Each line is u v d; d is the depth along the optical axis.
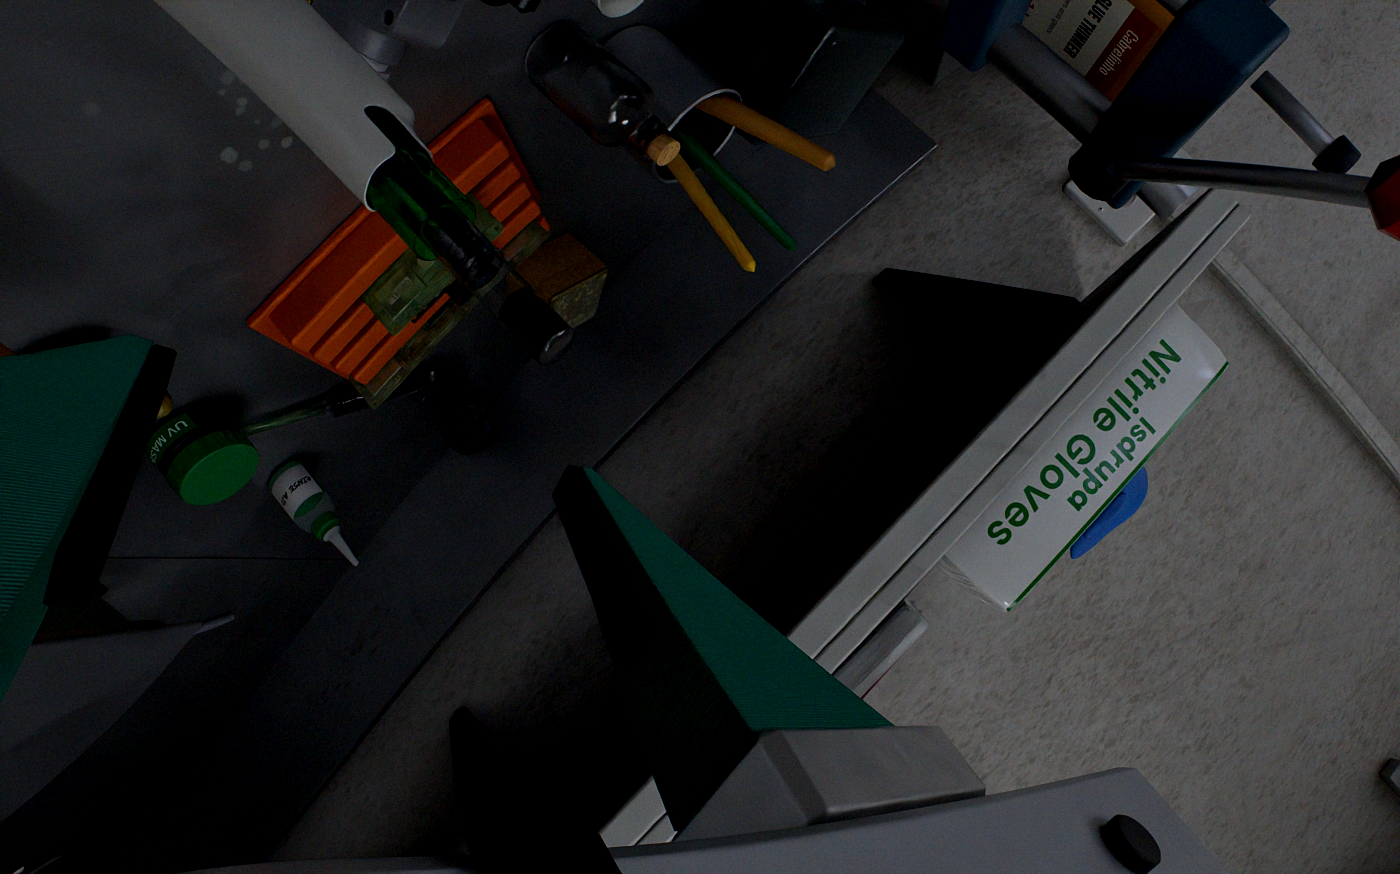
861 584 0.400
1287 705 0.726
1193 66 0.250
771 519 0.667
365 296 0.326
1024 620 0.692
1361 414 0.742
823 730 0.070
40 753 0.251
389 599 0.581
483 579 0.595
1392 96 0.806
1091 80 0.573
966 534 0.429
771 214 0.648
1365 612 0.746
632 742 0.637
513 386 0.608
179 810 0.535
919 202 0.704
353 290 0.315
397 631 0.580
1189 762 0.707
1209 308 0.740
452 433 0.528
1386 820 0.738
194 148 0.221
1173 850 0.069
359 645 0.573
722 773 0.069
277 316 0.300
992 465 0.414
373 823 0.594
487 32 0.293
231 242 0.260
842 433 0.680
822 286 0.686
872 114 0.667
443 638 0.592
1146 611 0.709
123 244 0.225
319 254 0.305
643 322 0.627
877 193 0.662
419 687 0.612
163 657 0.270
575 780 0.628
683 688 0.075
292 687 0.560
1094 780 0.071
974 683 0.683
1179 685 0.710
